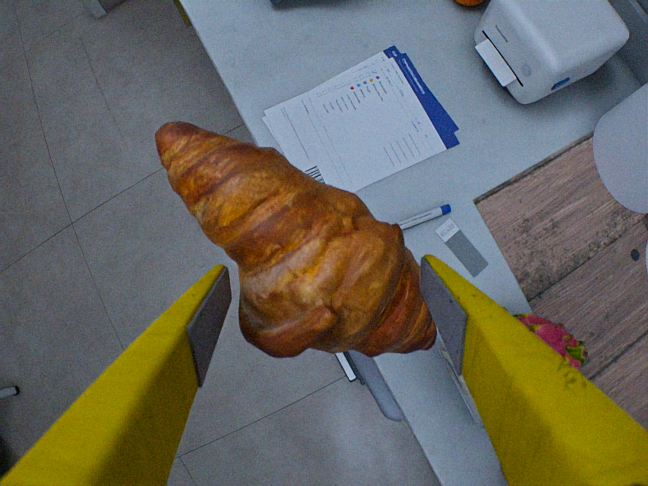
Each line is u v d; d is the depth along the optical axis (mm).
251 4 584
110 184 1465
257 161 159
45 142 1497
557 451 64
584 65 456
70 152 1487
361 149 548
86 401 81
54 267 1427
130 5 1577
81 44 1557
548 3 437
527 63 465
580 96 556
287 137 552
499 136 548
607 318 510
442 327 140
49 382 1368
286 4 582
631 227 526
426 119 552
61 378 1370
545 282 519
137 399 84
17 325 1399
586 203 532
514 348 95
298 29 576
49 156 1488
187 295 140
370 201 539
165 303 1403
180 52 1533
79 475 59
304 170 545
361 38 572
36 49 1565
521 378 83
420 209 536
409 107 555
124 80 1523
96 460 64
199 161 156
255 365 1370
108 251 1431
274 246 156
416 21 575
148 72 1524
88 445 67
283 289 155
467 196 538
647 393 493
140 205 1451
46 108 1519
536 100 521
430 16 576
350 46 570
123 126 1495
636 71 553
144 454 80
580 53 431
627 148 461
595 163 540
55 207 1458
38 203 1462
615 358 502
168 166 165
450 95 557
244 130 1480
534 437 73
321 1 582
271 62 569
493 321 109
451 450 494
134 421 79
